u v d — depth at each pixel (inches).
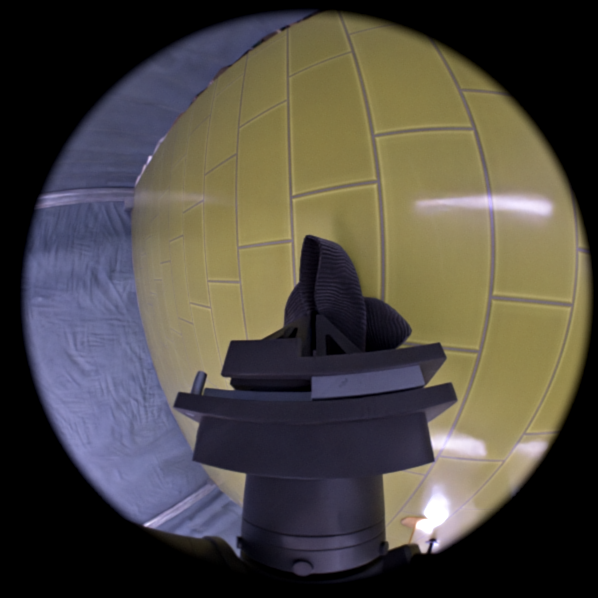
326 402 2.27
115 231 19.58
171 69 4.94
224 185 7.75
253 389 3.08
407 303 4.76
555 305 2.37
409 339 4.88
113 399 19.29
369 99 3.87
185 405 2.33
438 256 4.12
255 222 7.07
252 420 2.19
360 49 3.21
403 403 2.08
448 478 4.40
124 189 18.13
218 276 9.02
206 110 7.90
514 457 2.88
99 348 18.09
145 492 18.68
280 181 6.13
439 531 4.44
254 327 8.19
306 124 5.12
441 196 3.74
